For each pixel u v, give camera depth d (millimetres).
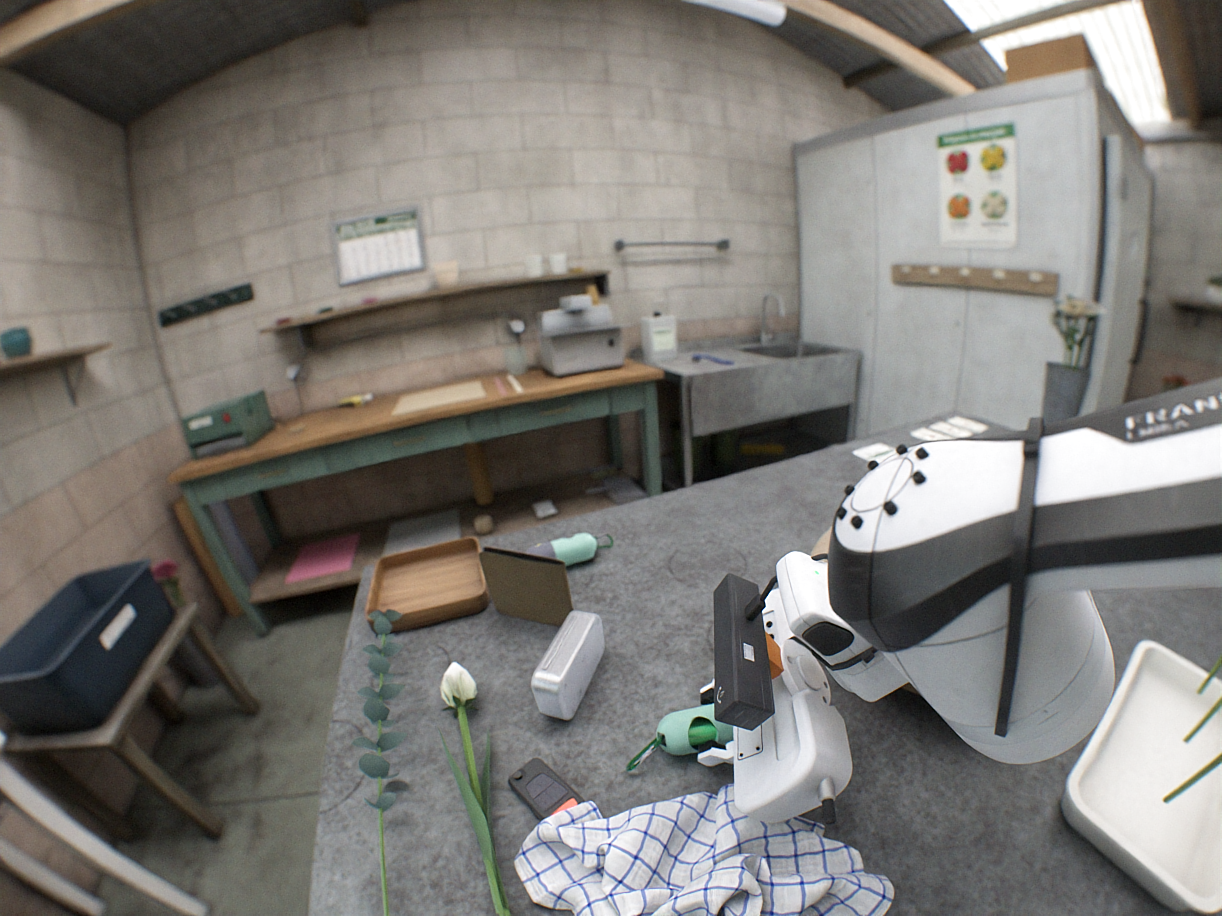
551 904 203
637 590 549
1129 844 119
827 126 2416
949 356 1860
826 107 2358
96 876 428
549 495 2356
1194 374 1430
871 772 275
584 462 2627
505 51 1631
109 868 339
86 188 852
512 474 2480
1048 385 736
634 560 613
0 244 512
